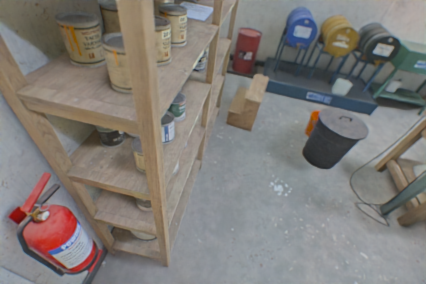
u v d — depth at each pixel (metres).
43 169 0.792
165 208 0.917
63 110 0.580
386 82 3.213
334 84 3.177
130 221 1.094
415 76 3.556
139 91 0.478
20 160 0.693
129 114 0.559
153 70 0.461
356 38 2.791
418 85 3.644
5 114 0.614
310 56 3.519
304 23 2.784
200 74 1.490
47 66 0.659
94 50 0.667
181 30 0.863
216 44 1.234
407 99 3.384
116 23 0.782
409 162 2.256
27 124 0.640
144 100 0.493
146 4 0.369
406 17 3.049
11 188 0.686
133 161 0.895
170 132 0.959
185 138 1.032
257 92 2.382
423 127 1.957
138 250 1.385
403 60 2.953
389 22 3.125
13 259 0.757
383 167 2.363
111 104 0.577
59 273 0.817
